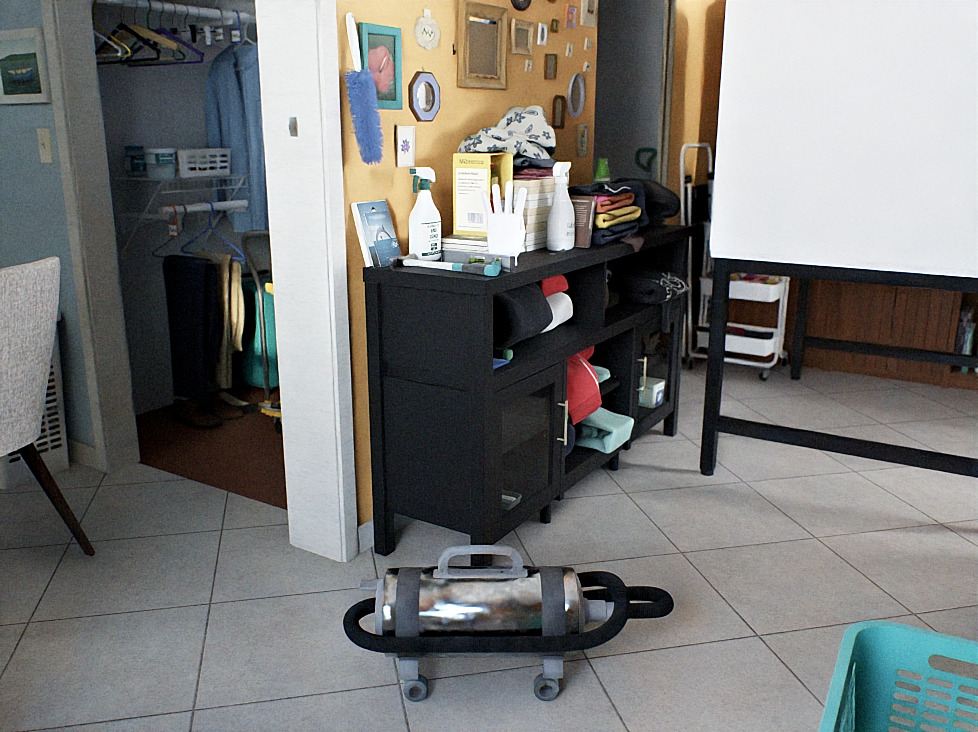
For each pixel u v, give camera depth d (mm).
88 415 3191
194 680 1990
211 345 3661
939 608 2290
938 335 4206
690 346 4665
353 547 2551
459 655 1916
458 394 2304
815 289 4471
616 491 3034
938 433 3611
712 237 2941
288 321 2426
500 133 2623
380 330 2394
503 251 2369
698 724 1845
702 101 4605
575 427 3108
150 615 2256
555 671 1900
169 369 3945
